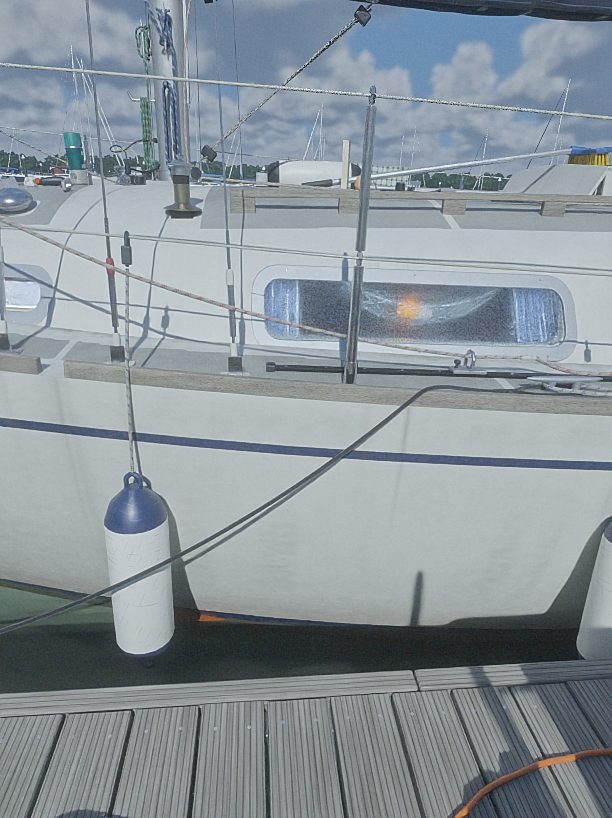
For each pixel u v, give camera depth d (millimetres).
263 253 1499
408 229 1616
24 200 1622
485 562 1395
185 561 1435
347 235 1572
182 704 985
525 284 1522
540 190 2284
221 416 1167
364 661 3263
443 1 1965
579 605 1548
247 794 842
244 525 1323
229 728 942
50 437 1222
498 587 1467
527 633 1715
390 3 2055
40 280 1472
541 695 1033
